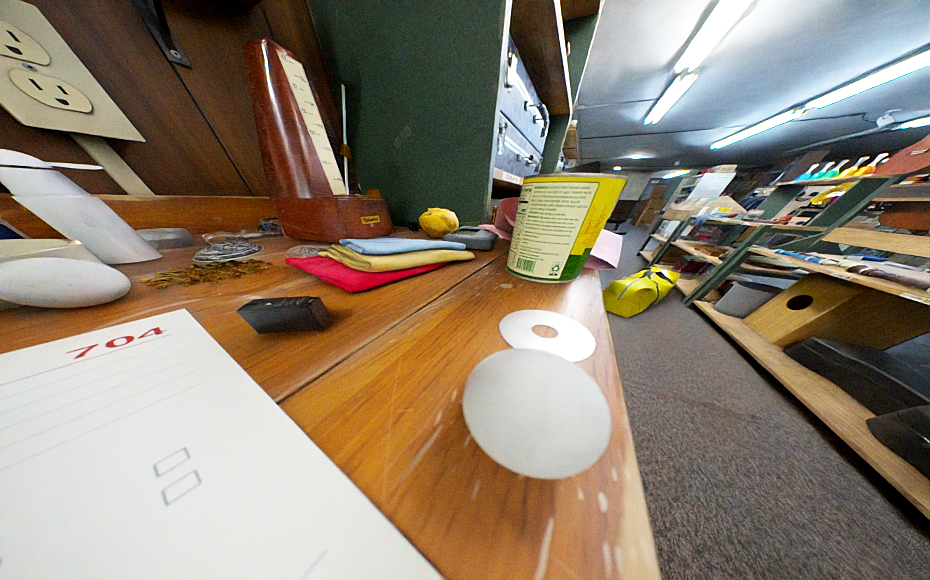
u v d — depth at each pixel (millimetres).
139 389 73
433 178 425
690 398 898
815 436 765
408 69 332
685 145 3722
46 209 158
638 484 54
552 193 137
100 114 215
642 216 7301
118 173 245
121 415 65
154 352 90
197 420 64
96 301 119
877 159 1079
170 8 244
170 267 187
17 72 180
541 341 104
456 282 175
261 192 367
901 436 639
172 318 113
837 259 1013
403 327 113
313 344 98
